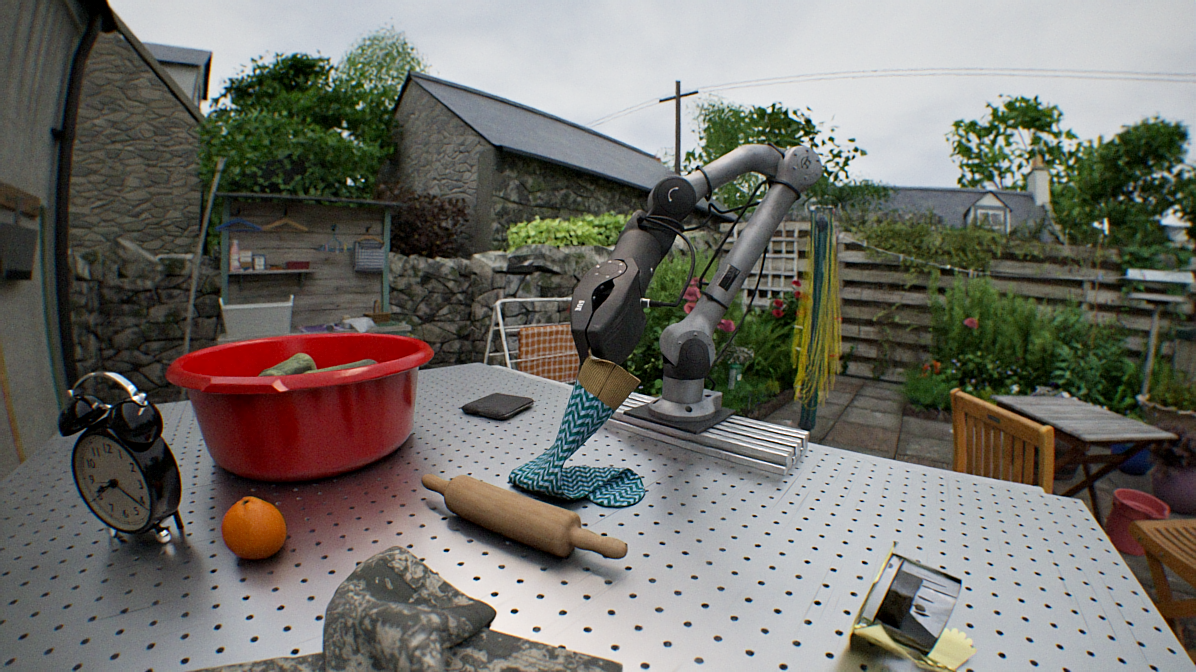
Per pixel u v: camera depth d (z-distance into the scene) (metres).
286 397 0.359
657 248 0.571
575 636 0.241
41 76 0.685
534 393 0.873
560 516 0.332
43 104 0.742
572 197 5.342
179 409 0.541
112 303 1.641
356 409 0.423
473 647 0.219
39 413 0.831
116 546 0.199
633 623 0.256
